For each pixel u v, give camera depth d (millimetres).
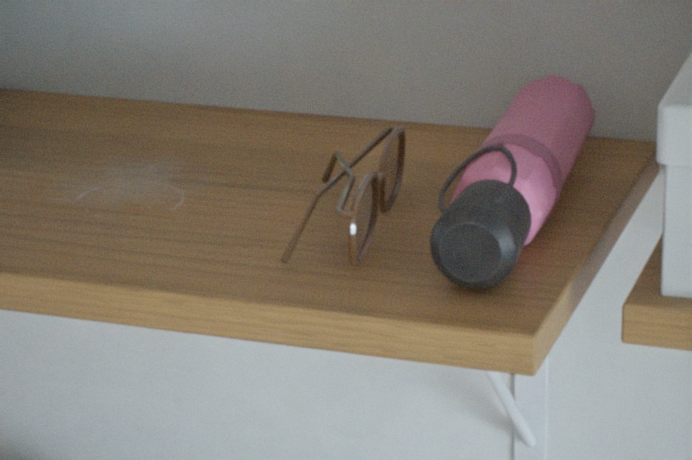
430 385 1257
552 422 1235
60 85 1275
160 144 1161
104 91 1265
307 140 1161
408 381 1262
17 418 1389
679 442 1208
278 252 980
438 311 900
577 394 1221
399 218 1024
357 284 935
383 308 906
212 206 1050
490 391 1243
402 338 894
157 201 1061
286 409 1304
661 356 1191
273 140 1163
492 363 882
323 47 1197
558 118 1041
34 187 1089
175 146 1156
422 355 893
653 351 1192
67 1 1250
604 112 1147
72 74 1269
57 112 1232
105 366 1344
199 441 1339
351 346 905
